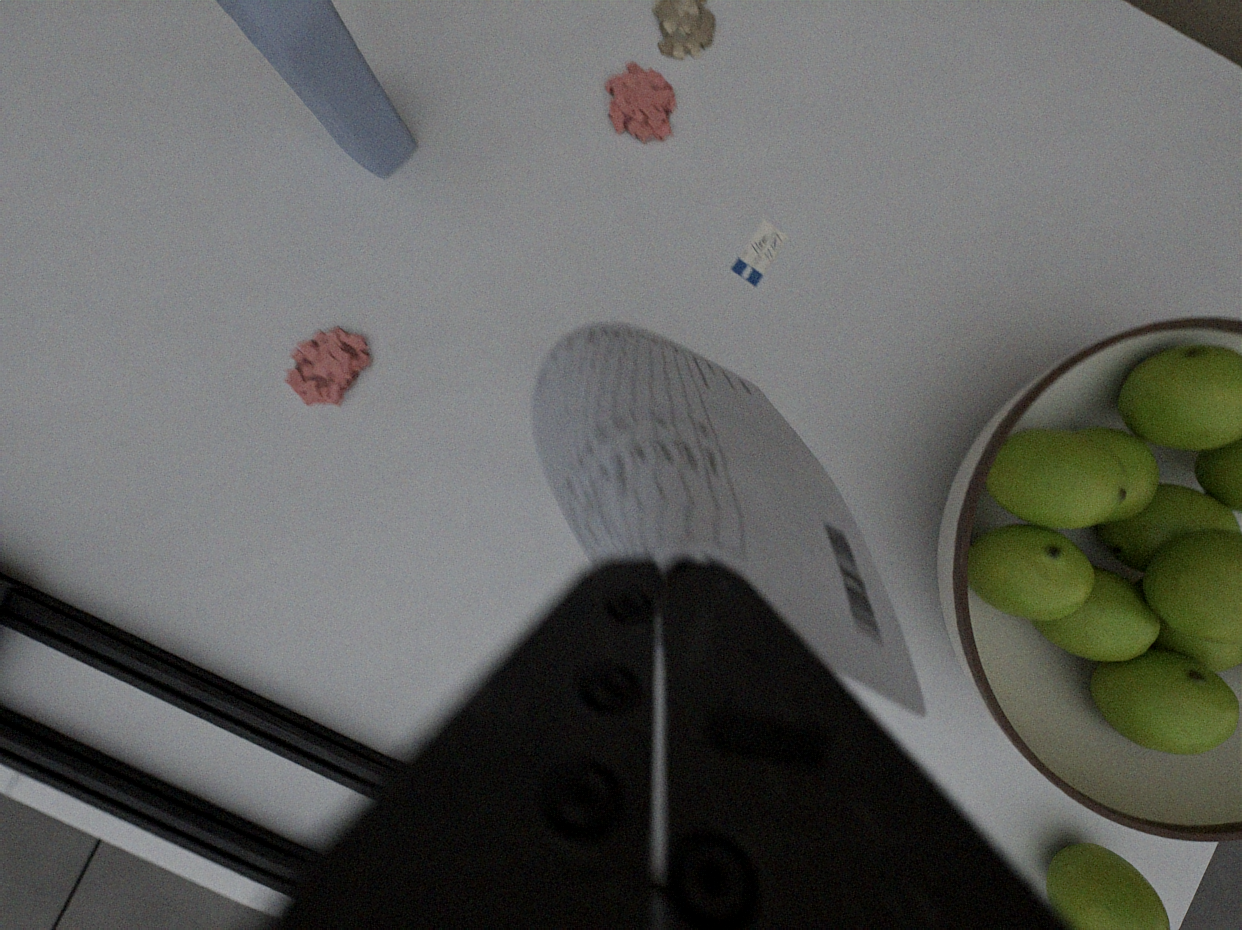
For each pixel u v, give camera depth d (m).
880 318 0.392
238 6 0.243
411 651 0.373
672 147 0.387
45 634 0.342
